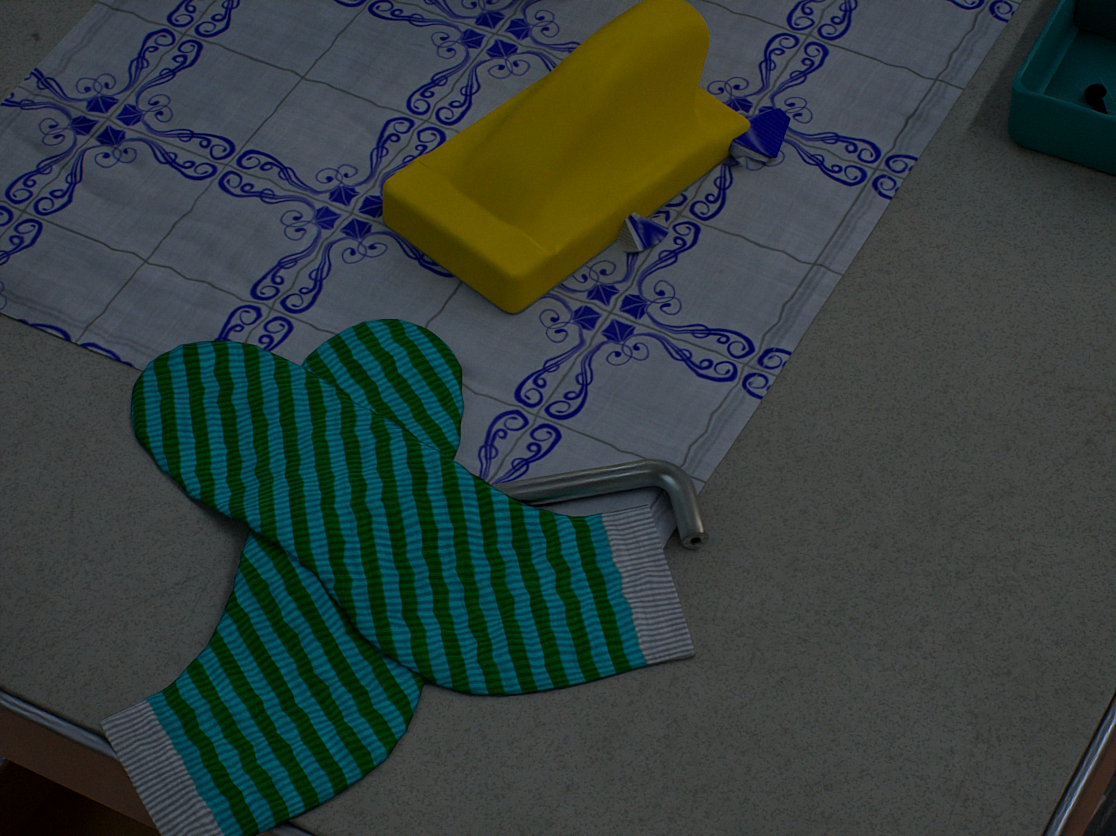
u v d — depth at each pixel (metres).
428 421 0.999
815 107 1.096
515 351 1.022
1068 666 0.932
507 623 0.945
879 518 0.972
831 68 1.110
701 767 0.911
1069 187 1.068
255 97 1.108
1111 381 1.008
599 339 1.025
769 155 1.076
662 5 1.059
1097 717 0.919
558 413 1.004
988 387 1.007
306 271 1.049
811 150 1.082
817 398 1.006
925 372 1.013
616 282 1.042
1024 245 1.050
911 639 0.940
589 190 1.042
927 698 0.925
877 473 0.984
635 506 0.977
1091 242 1.050
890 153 1.080
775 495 0.980
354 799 0.907
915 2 1.133
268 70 1.118
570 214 1.038
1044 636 0.940
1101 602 0.948
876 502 0.977
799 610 0.949
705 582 0.957
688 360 1.018
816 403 1.005
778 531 0.970
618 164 1.048
